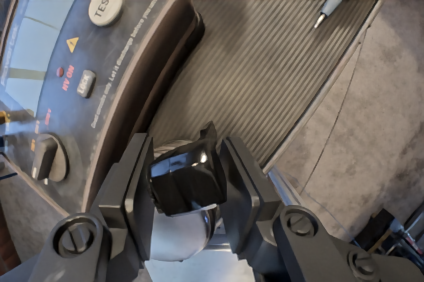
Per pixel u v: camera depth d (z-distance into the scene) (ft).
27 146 0.334
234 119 0.523
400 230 3.216
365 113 3.159
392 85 2.954
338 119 3.220
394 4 2.440
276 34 0.454
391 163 3.441
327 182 3.587
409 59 2.752
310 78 0.484
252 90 0.500
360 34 0.423
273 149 0.544
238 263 1.045
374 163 3.450
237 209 0.169
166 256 0.333
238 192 0.168
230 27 0.453
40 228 4.437
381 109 3.114
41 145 0.279
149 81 0.361
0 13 0.401
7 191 4.108
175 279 1.119
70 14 0.252
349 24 0.428
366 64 2.885
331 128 3.274
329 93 3.095
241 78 0.492
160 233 0.306
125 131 0.388
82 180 0.351
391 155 3.386
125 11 0.257
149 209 0.179
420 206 3.817
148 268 1.098
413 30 2.550
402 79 2.895
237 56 0.476
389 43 2.709
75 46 0.272
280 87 0.495
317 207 3.761
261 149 0.545
